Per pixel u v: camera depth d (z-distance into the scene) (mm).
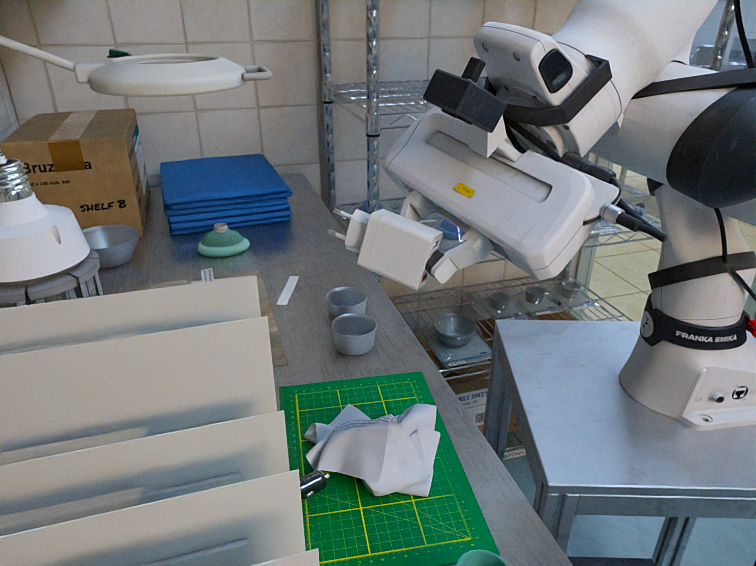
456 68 1547
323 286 938
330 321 838
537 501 732
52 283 601
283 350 769
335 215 1584
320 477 533
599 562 1208
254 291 560
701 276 711
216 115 1420
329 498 541
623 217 375
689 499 692
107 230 1057
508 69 415
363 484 557
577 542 1548
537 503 733
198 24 1321
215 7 1316
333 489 551
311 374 722
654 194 802
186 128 1412
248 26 1354
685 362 762
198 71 685
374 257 453
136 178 1130
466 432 626
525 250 387
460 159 467
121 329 537
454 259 433
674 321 753
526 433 800
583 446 741
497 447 1119
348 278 964
